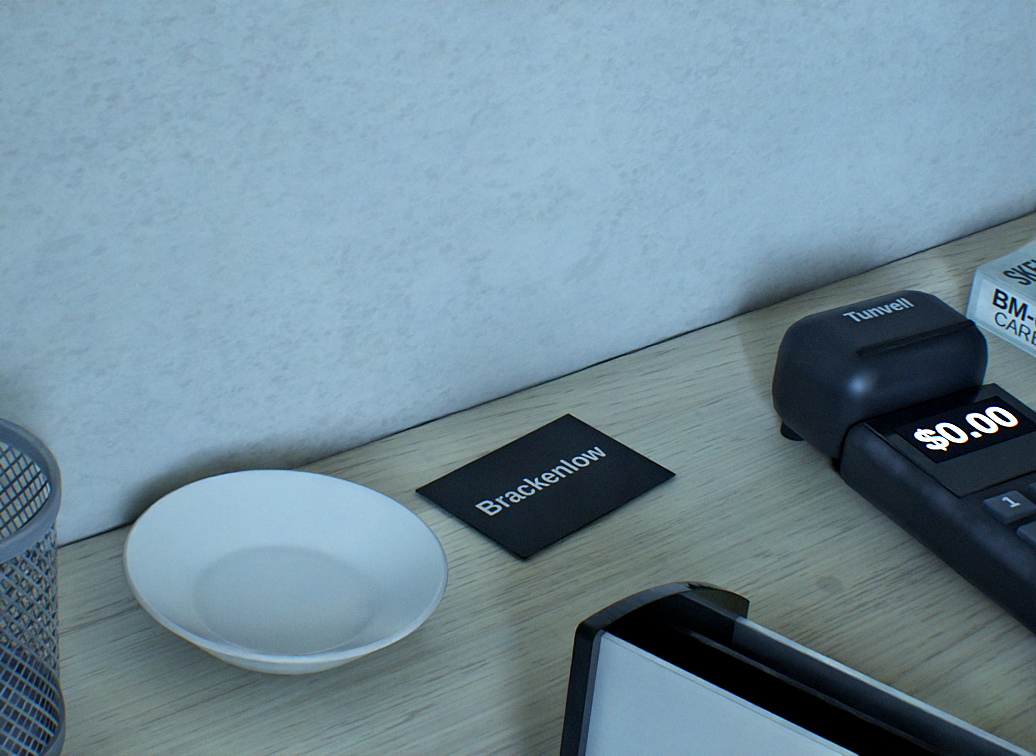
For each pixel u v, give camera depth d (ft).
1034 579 2.647
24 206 2.432
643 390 3.097
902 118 3.369
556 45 2.841
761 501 2.892
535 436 2.960
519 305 3.009
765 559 2.783
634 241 3.100
